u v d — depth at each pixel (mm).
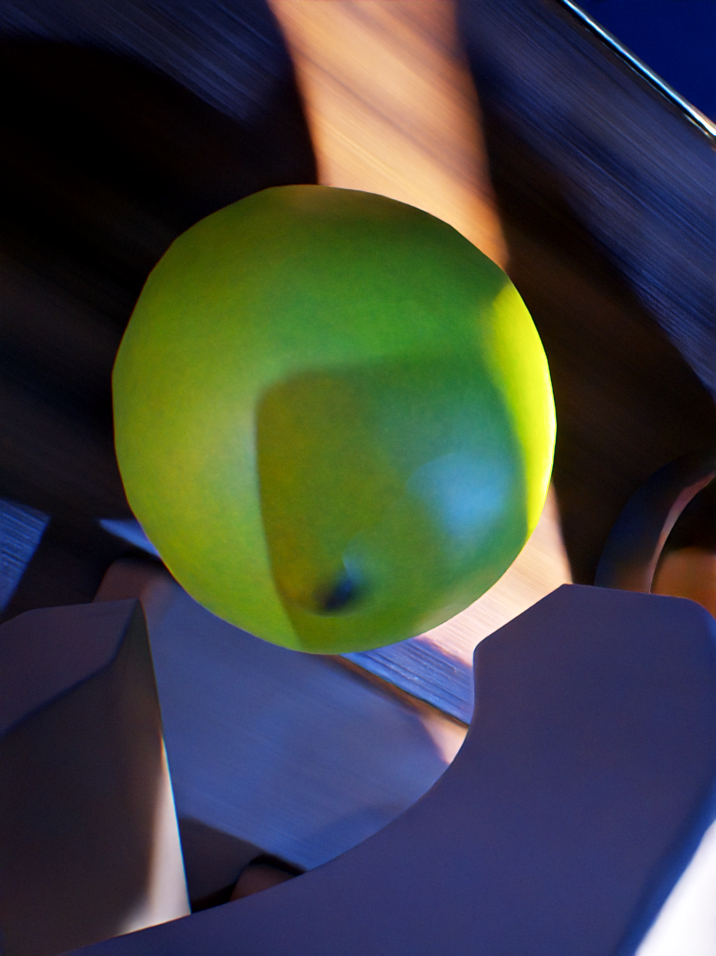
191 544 345
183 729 377
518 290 438
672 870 190
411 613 355
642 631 239
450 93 422
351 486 339
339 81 405
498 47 428
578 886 187
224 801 384
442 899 186
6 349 368
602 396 455
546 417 362
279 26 396
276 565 343
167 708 374
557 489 450
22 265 369
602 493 458
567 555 453
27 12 365
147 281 359
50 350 373
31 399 372
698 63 1494
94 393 380
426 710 412
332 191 361
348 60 406
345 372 336
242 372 336
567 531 453
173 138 384
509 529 356
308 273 341
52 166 370
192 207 388
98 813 233
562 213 443
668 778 202
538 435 358
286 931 183
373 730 403
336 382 335
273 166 398
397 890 188
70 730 226
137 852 241
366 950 181
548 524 449
